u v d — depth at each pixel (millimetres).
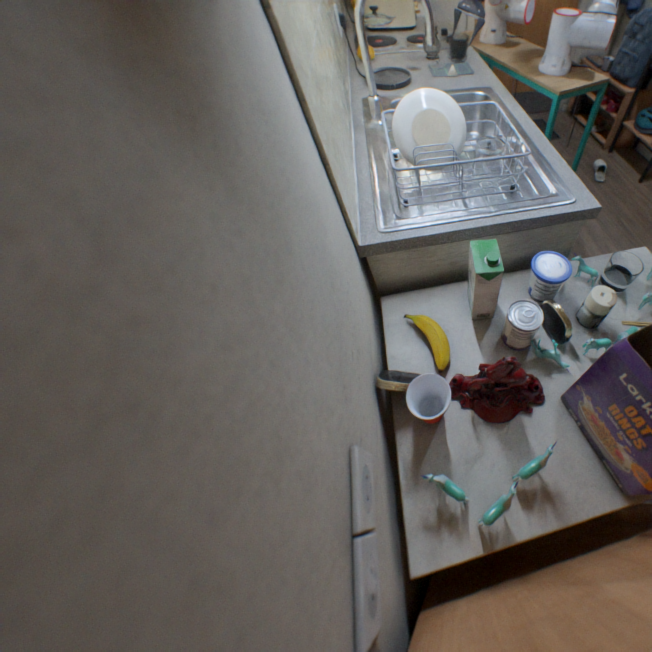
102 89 123
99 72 123
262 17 337
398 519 577
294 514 208
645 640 241
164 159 150
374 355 655
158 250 136
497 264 608
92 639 87
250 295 205
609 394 471
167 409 125
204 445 141
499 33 1635
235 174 215
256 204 238
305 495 229
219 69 220
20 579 75
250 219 224
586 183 2330
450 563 482
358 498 329
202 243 166
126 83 135
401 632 439
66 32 112
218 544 138
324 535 248
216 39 224
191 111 178
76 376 95
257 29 314
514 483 492
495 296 672
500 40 1656
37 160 95
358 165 854
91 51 121
